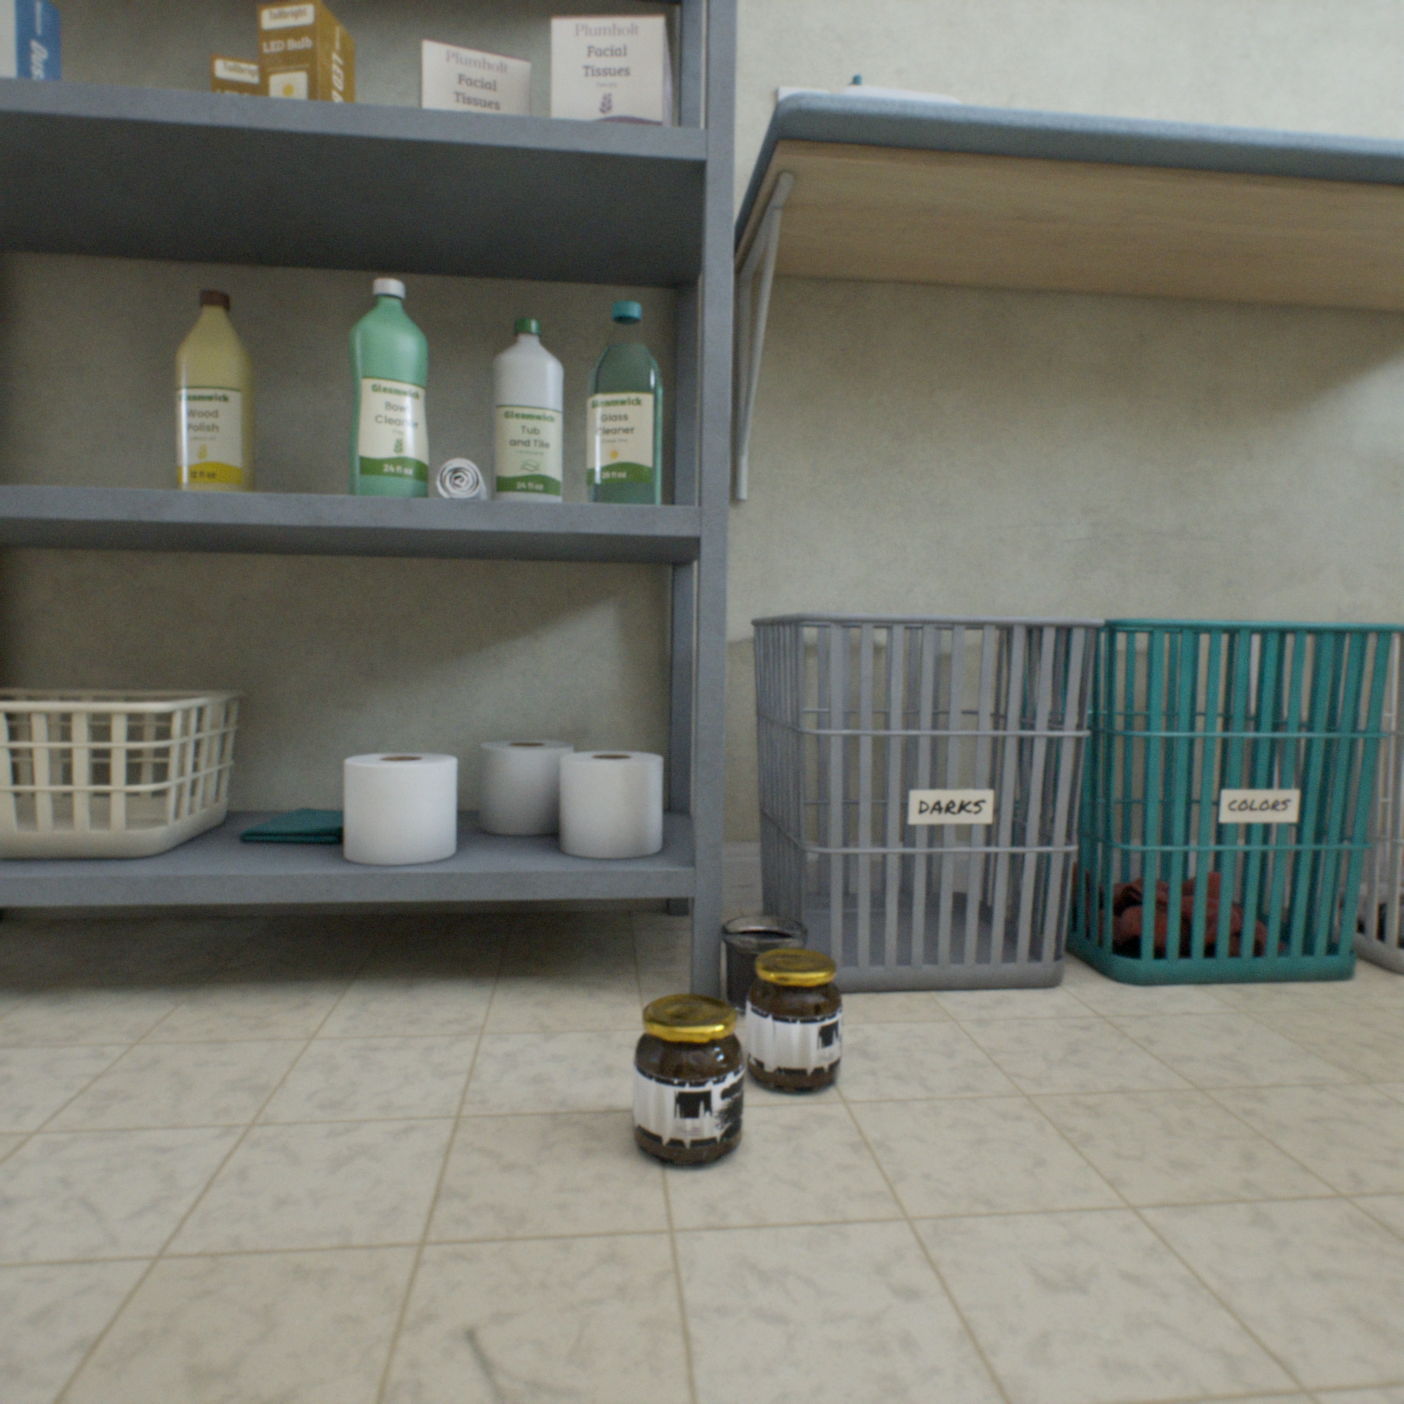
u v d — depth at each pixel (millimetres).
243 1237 571
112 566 1193
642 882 933
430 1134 692
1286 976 1034
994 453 1308
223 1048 830
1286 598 1366
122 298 1177
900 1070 809
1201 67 1309
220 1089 756
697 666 932
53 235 1095
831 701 948
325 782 1236
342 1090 757
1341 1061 840
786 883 1078
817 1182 639
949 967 991
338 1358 476
